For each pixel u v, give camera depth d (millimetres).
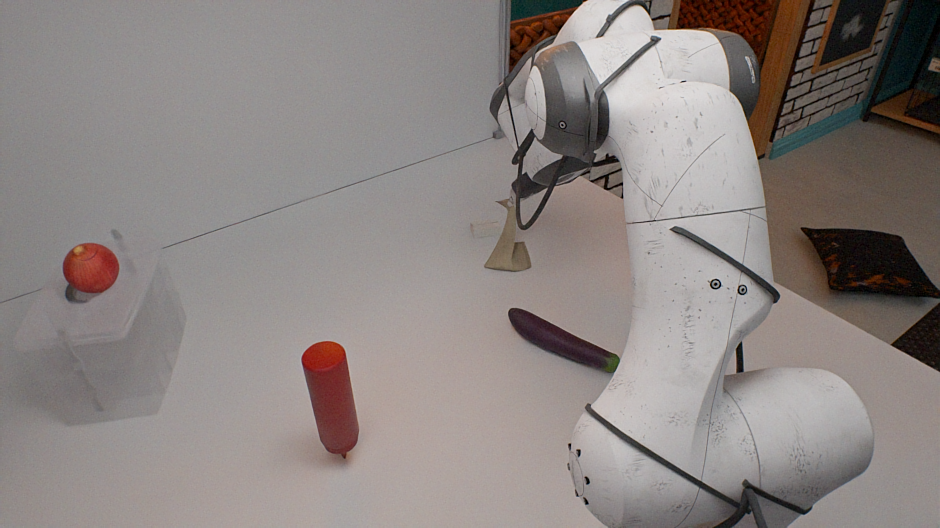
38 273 1205
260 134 1347
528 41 2124
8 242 1149
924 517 835
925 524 827
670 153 475
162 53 1157
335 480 879
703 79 550
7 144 1077
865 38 3595
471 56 1593
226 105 1273
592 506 488
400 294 1209
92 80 1109
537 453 916
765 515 514
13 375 1039
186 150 1267
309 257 1307
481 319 1152
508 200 1256
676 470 462
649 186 486
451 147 1696
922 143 3787
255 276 1255
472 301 1193
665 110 480
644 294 502
